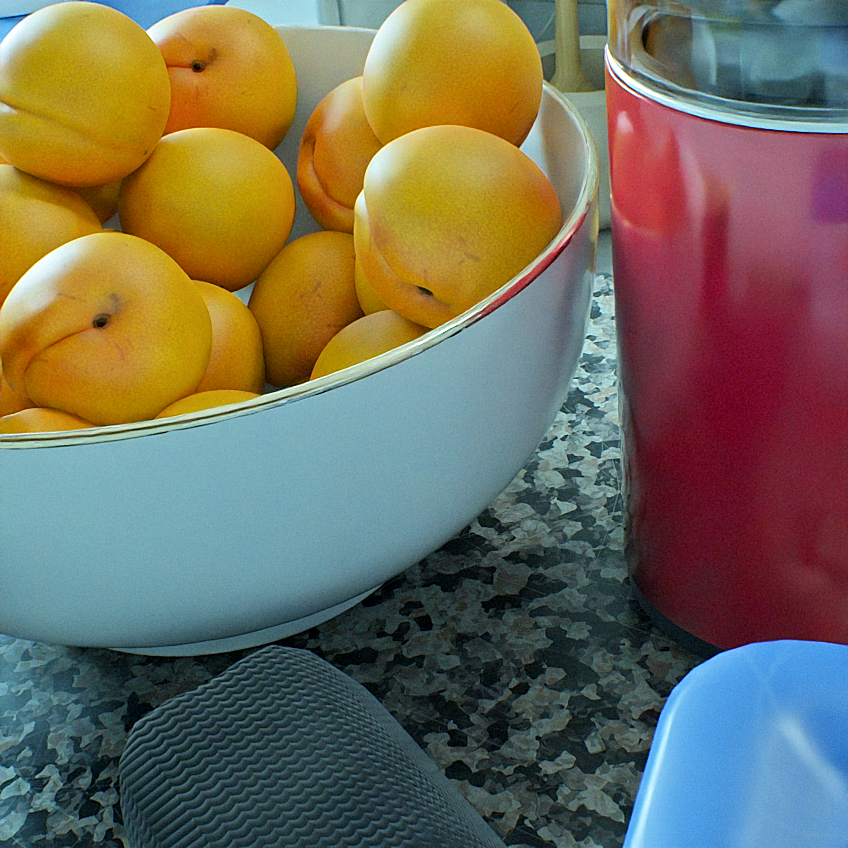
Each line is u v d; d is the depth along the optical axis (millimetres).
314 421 259
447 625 347
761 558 298
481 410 285
